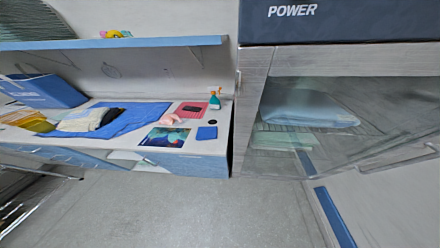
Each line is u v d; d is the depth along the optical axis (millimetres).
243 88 251
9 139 653
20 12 497
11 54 796
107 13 571
